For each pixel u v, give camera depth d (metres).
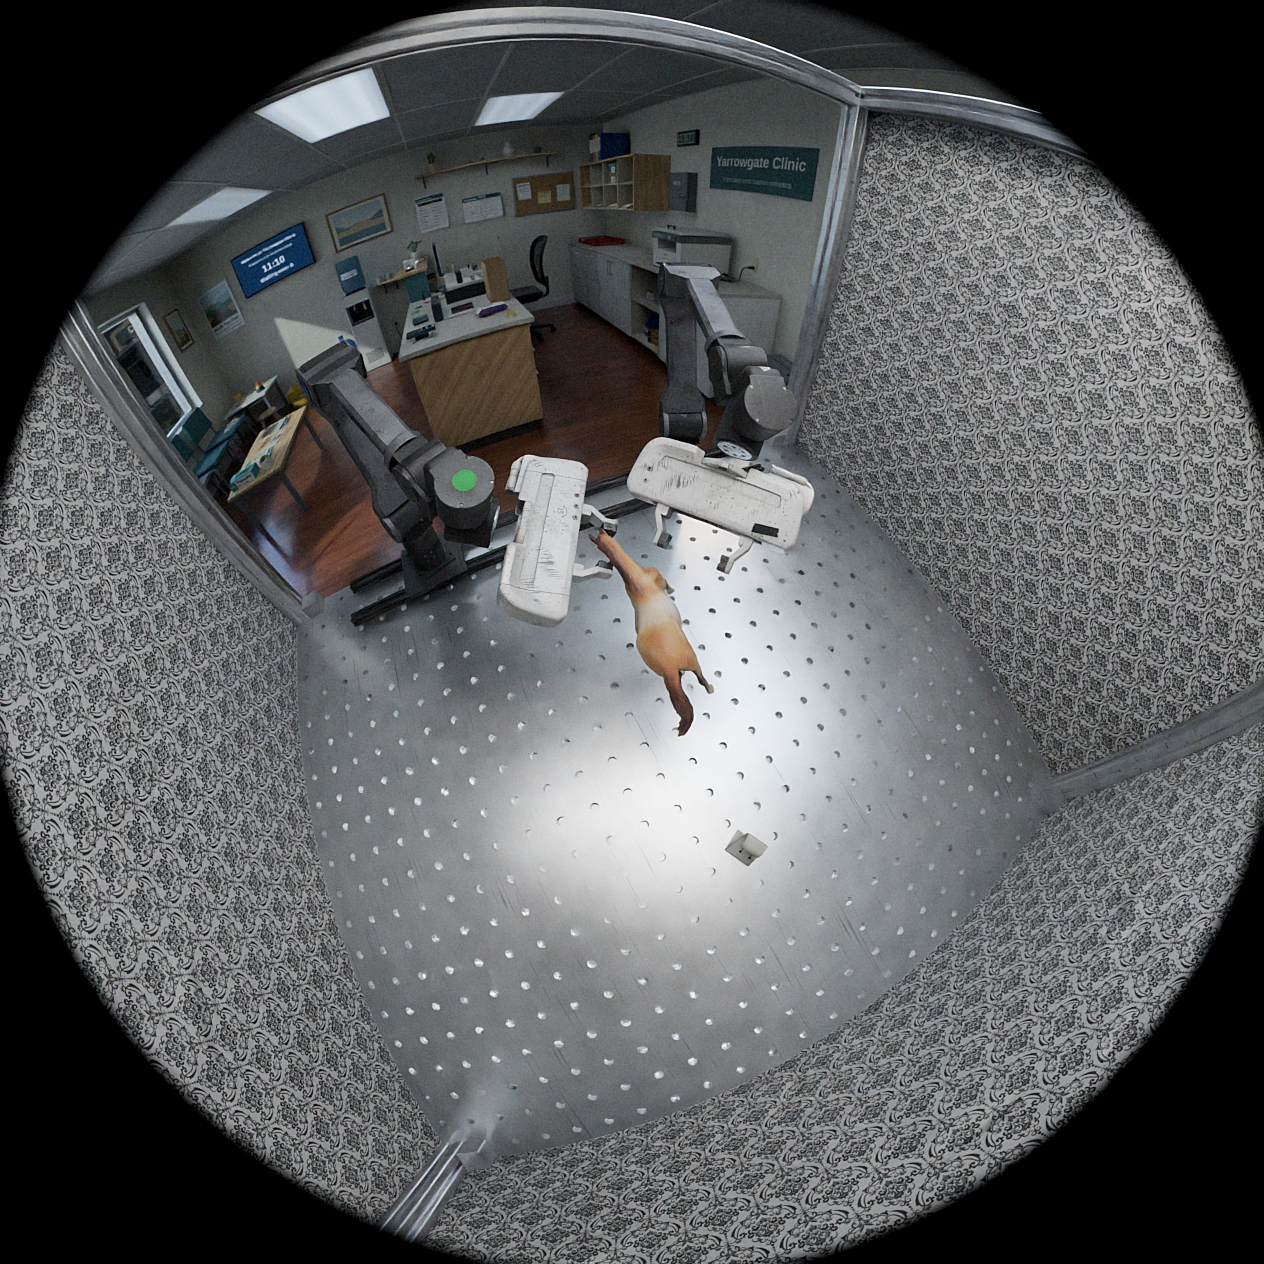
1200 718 0.196
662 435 0.725
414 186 2.084
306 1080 0.164
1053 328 0.266
